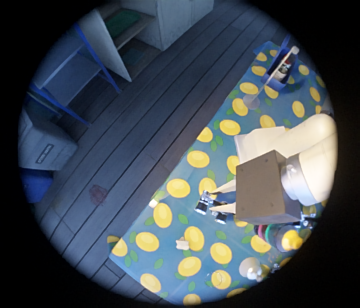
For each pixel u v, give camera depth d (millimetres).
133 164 1253
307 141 245
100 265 1037
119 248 433
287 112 532
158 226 448
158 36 1312
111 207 1165
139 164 1251
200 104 1376
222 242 427
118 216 1143
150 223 451
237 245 422
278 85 522
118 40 1048
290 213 170
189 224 446
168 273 408
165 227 446
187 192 472
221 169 487
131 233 444
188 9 1318
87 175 1241
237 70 1466
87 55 1334
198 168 491
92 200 1182
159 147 1283
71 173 1254
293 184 166
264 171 223
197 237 435
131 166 1249
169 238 437
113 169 1246
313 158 151
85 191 1203
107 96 1445
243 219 224
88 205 1171
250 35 1615
